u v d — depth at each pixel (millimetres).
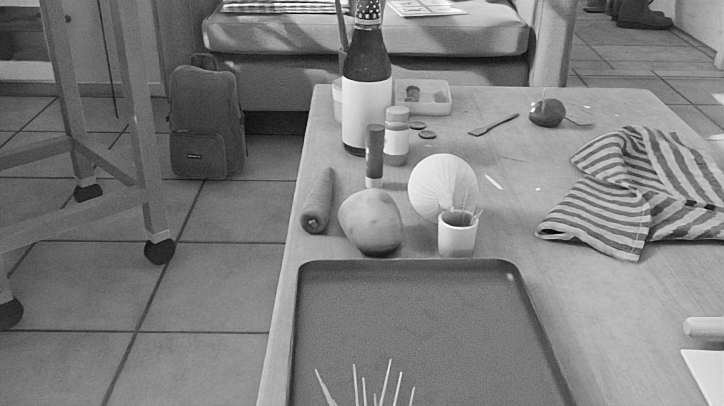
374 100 903
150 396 1231
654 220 787
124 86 1403
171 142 1915
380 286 675
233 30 1961
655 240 756
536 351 593
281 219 1799
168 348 1346
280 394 548
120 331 1392
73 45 2494
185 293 1506
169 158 2123
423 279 686
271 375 566
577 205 799
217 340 1369
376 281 682
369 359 581
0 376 1271
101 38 2482
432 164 758
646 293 676
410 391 548
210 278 1558
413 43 1980
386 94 911
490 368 573
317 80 2063
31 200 1871
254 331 1397
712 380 563
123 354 1330
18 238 1330
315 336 606
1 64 2527
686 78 2902
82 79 2555
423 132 1024
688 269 714
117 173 1589
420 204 759
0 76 2549
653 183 881
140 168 1478
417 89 1153
